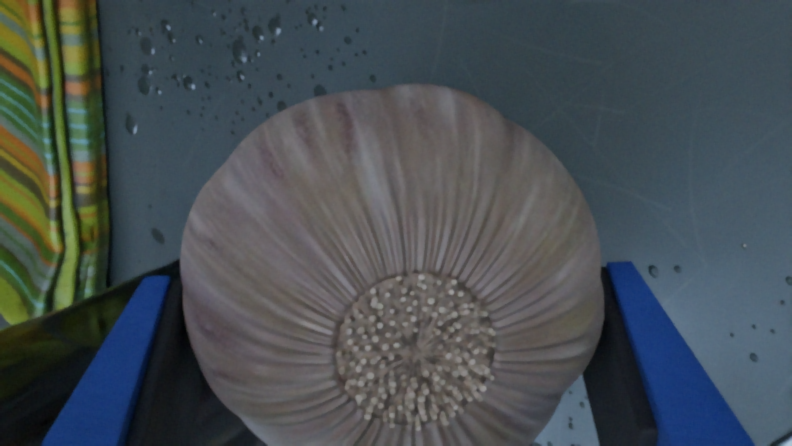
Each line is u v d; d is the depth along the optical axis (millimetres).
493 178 119
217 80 321
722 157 228
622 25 231
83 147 362
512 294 117
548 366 121
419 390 117
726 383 249
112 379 126
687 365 125
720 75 221
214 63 319
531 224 119
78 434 117
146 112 350
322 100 130
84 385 125
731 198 230
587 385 151
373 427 118
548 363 121
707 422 116
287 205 119
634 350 129
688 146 232
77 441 116
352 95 130
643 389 124
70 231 375
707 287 242
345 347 115
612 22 232
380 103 128
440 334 116
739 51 217
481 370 117
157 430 126
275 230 120
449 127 123
